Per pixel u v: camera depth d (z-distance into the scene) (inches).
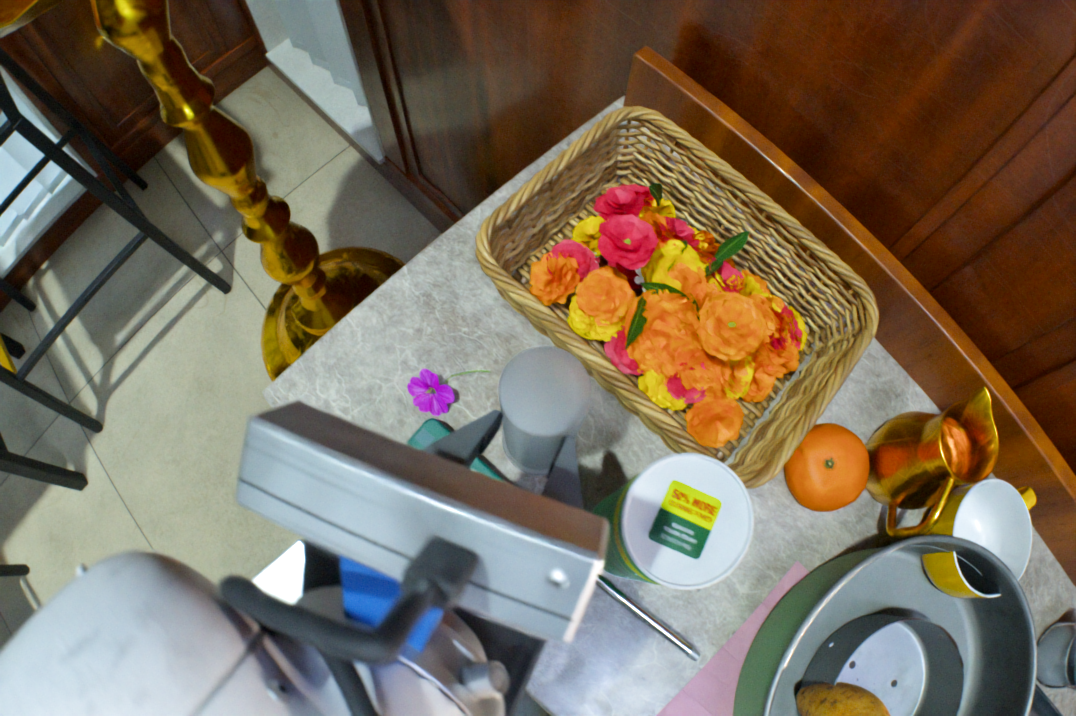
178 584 4.93
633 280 19.49
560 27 24.39
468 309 20.37
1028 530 15.88
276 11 58.45
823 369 18.38
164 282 58.87
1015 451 17.10
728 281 18.61
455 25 30.54
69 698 3.53
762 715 13.71
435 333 20.12
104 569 4.69
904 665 16.84
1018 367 16.95
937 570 16.52
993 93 11.86
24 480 52.22
